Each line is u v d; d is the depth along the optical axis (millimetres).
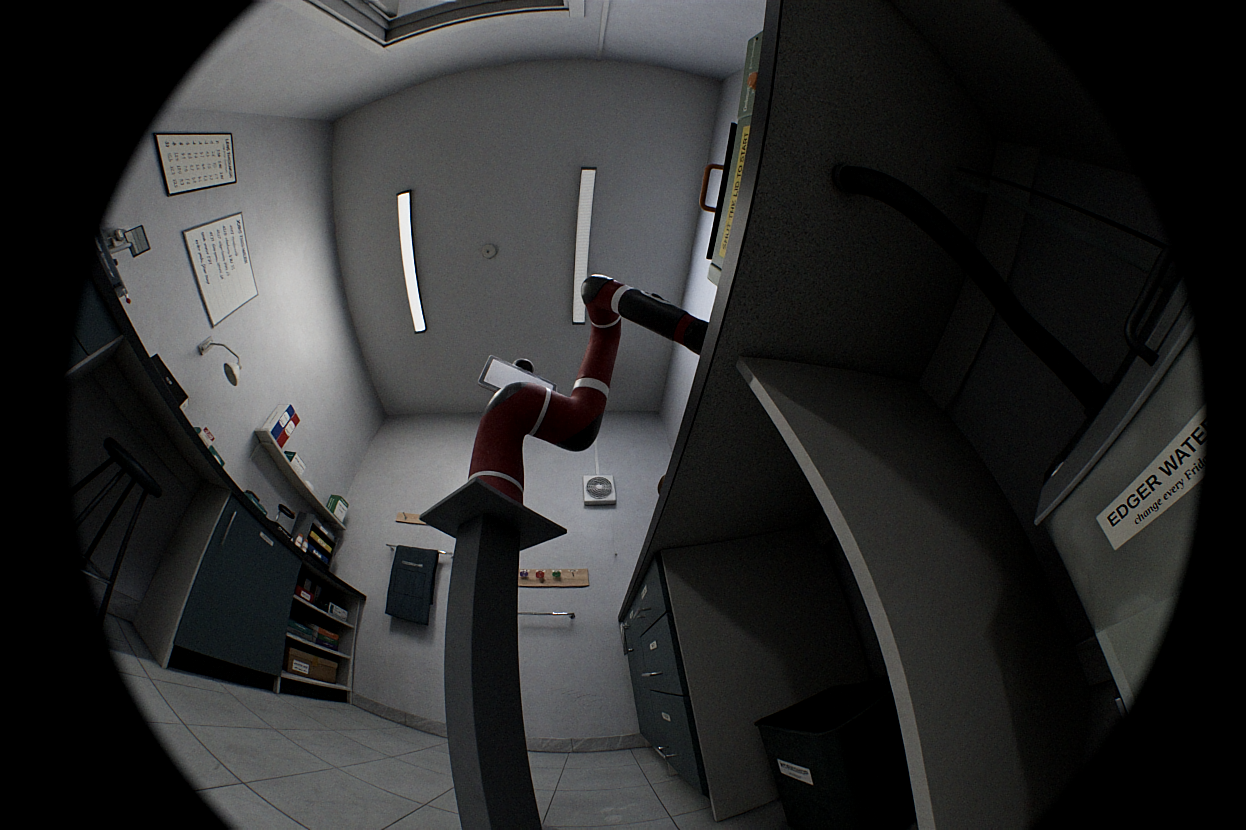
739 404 463
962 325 337
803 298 343
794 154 205
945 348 398
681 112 1217
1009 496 237
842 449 279
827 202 245
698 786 314
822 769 150
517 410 702
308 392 1303
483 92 872
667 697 623
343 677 724
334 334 1550
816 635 610
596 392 855
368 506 1767
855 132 164
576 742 945
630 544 1983
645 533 2060
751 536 862
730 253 317
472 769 174
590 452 2564
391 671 955
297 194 581
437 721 824
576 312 2183
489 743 225
